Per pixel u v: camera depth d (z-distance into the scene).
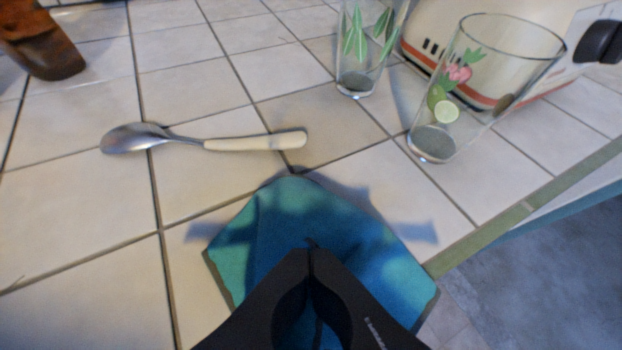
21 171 0.189
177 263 0.153
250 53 0.311
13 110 0.229
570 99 0.282
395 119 0.247
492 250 1.082
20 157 0.196
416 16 0.273
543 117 0.260
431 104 0.174
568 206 0.576
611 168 0.418
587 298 0.979
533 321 0.921
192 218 0.174
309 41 0.338
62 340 0.127
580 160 0.224
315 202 0.148
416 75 0.298
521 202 0.195
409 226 0.176
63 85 0.255
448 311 0.928
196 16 0.369
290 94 0.264
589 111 0.270
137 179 0.189
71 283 0.144
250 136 0.223
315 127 0.234
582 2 0.186
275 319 0.088
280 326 0.095
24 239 0.158
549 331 0.903
